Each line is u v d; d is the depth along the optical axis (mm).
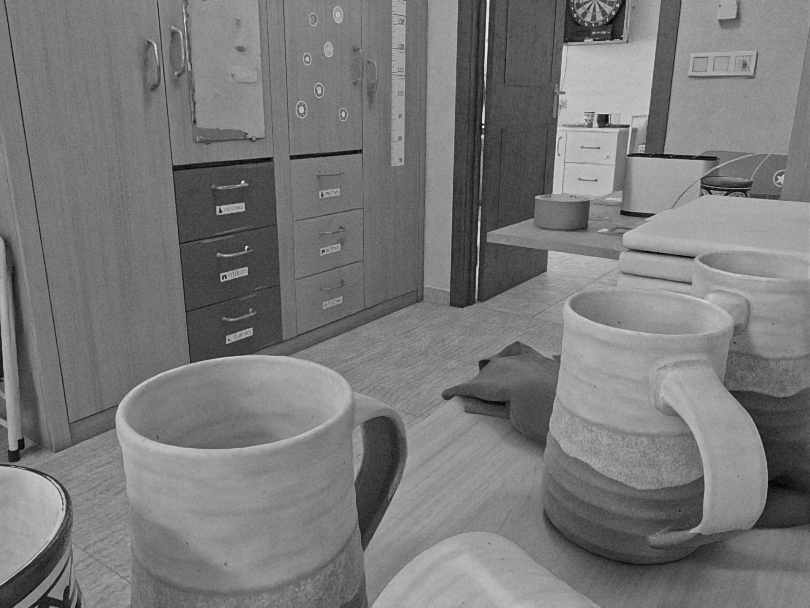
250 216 2380
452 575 213
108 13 1835
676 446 320
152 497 211
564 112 5426
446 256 3301
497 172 3277
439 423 489
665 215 717
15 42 1656
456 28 2986
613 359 318
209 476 202
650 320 379
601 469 331
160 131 2028
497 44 3062
